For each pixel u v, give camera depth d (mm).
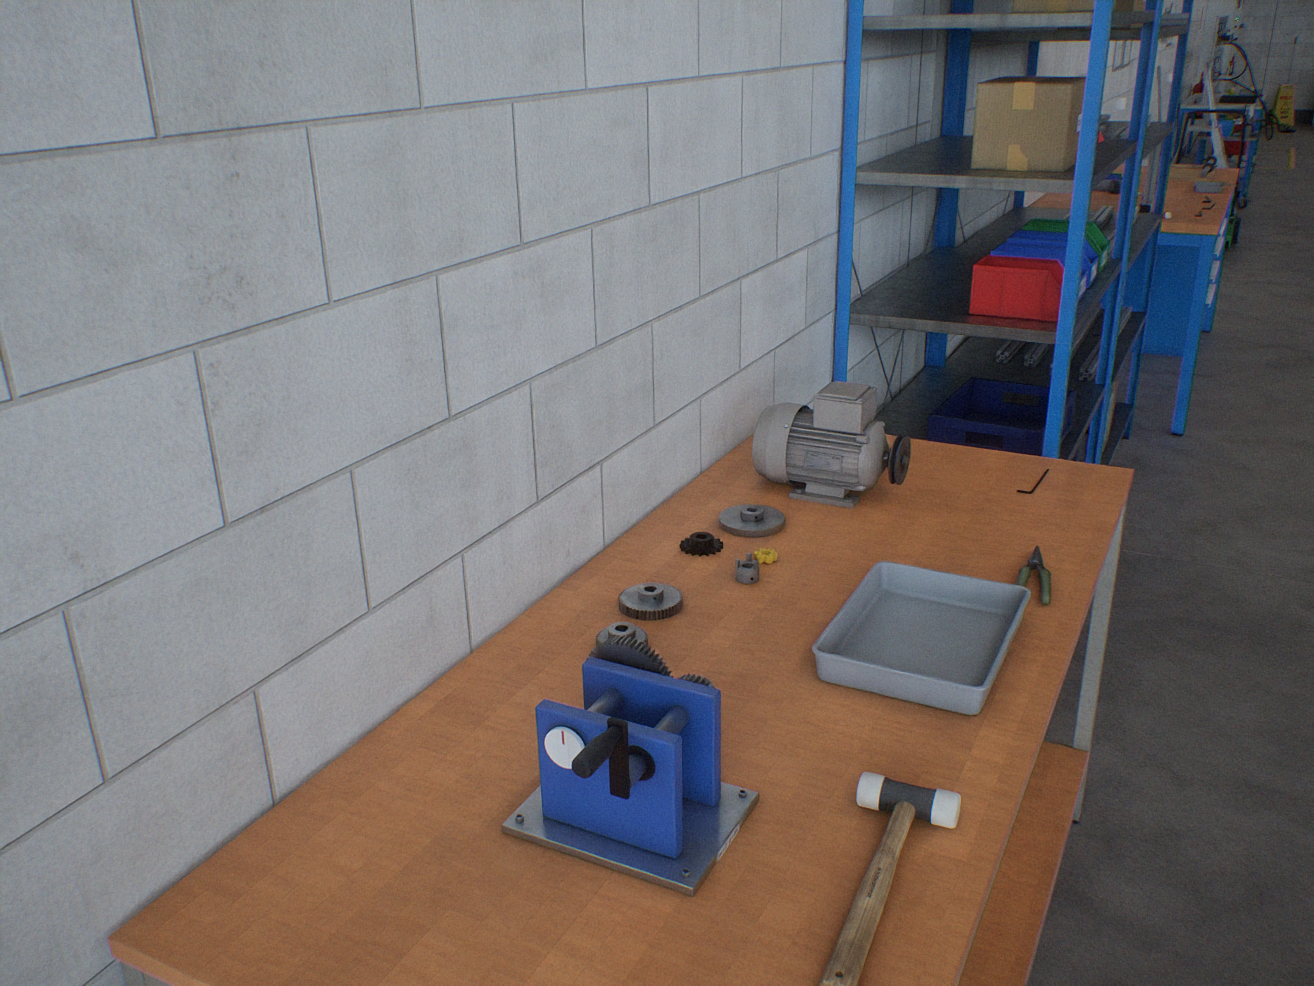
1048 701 1538
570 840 1275
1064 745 2585
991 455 2402
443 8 1427
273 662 1341
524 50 1592
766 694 1566
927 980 1097
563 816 1296
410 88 1396
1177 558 3875
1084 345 4313
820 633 1719
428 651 1614
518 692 1582
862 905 1154
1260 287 7641
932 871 1236
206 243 1161
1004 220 4538
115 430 1100
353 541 1434
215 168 1156
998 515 2113
